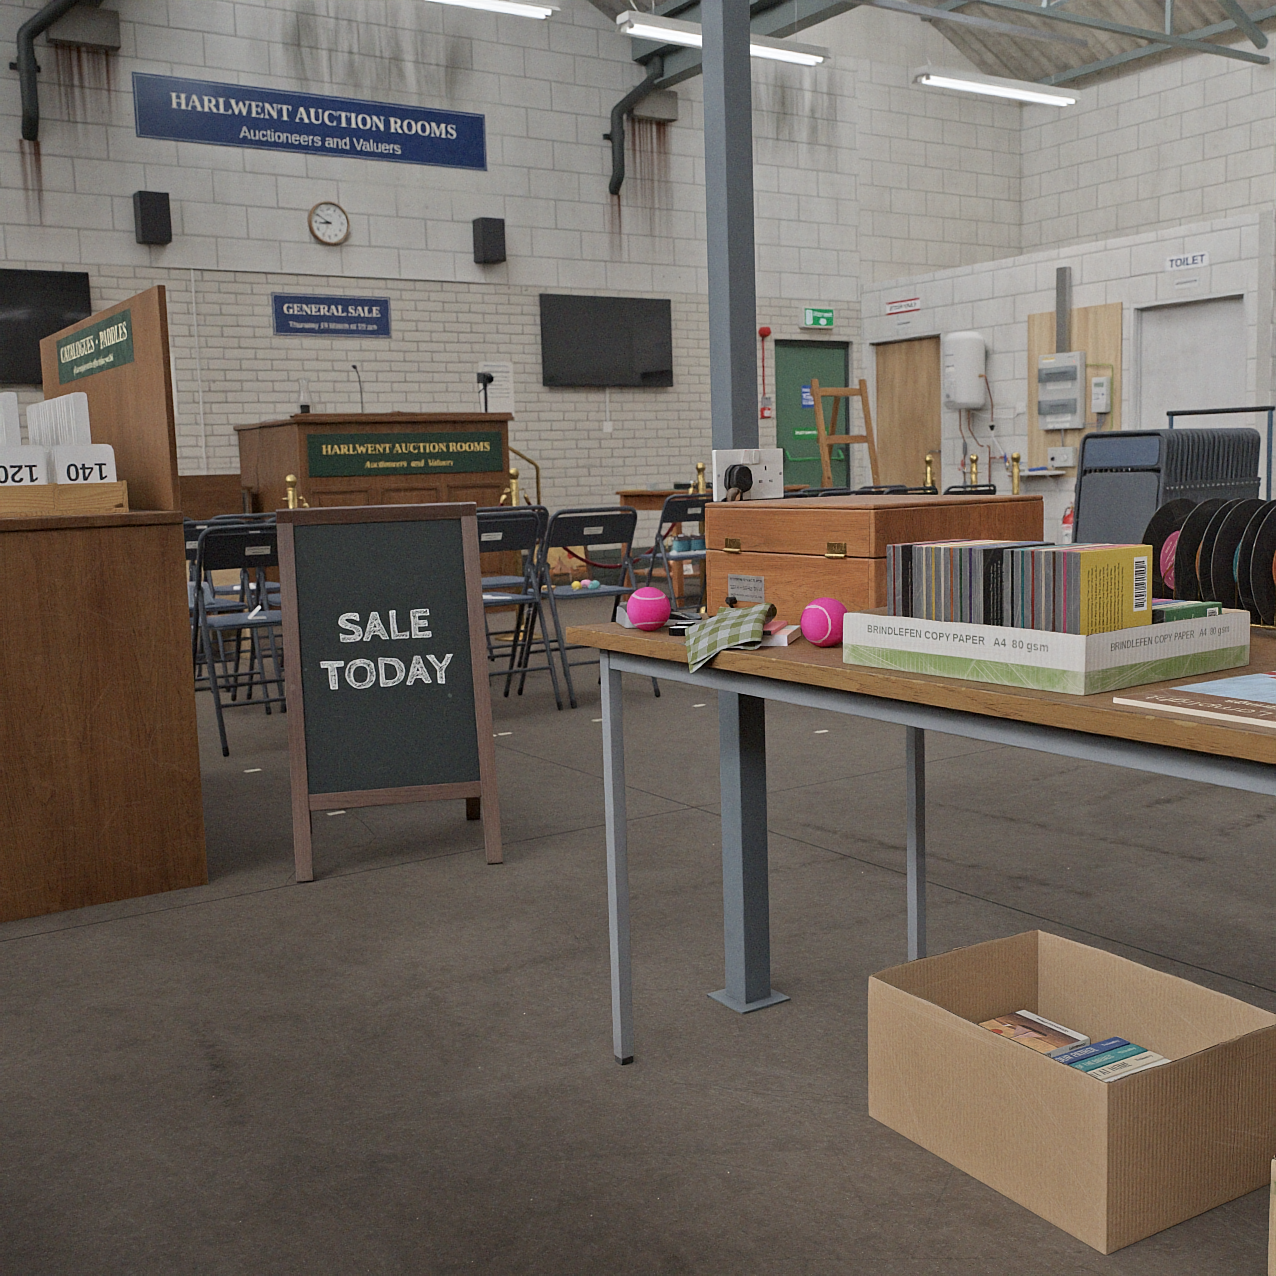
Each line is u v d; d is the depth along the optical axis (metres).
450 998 2.614
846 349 12.913
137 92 9.307
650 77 11.220
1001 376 11.574
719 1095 2.178
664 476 11.856
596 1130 2.075
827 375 12.830
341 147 10.094
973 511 2.003
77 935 3.048
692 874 3.357
